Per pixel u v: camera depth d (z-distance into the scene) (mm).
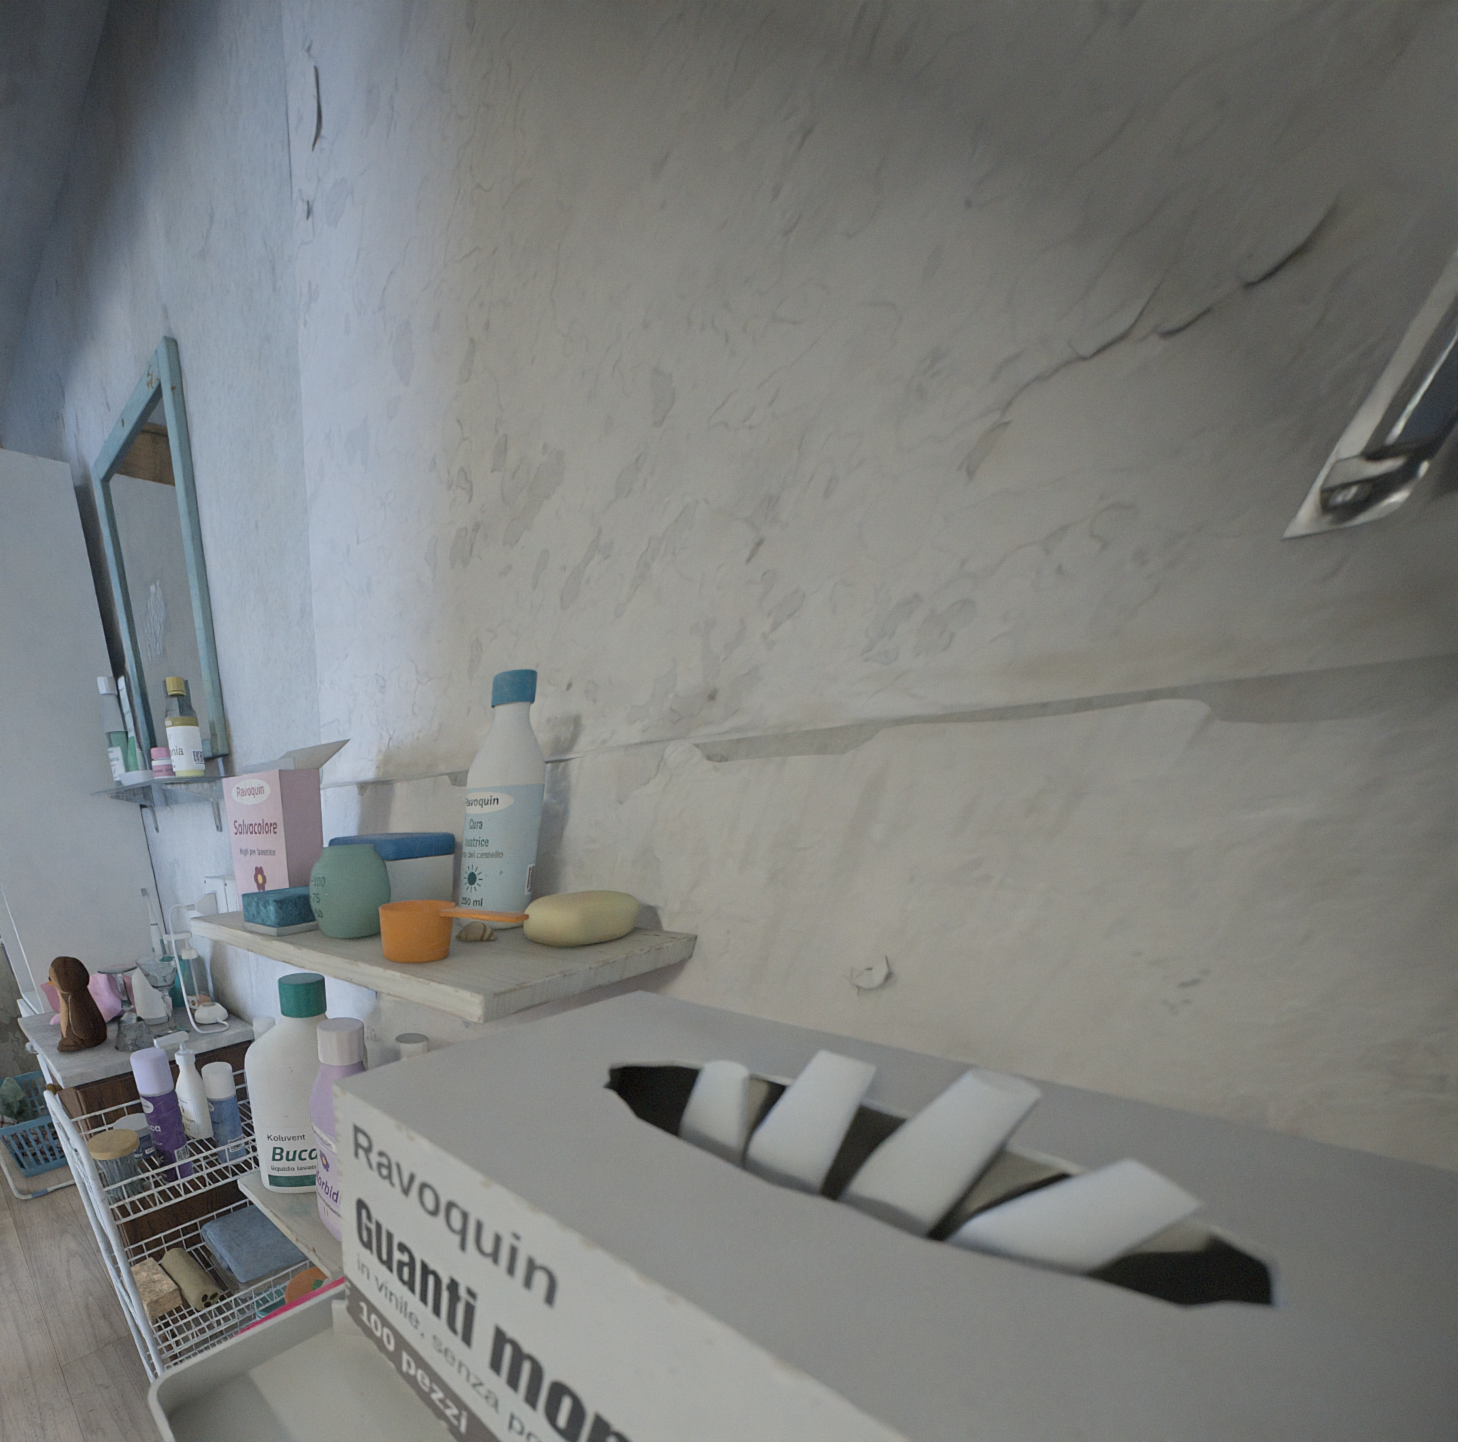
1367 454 201
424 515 521
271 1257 1082
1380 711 214
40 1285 1777
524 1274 136
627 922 413
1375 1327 88
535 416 424
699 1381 103
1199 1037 267
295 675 738
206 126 566
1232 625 244
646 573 403
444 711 575
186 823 1083
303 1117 727
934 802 311
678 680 409
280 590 706
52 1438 1329
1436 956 219
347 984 831
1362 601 222
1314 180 205
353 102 452
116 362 817
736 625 374
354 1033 571
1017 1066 318
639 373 370
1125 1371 84
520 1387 153
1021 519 276
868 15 263
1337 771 223
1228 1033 261
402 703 613
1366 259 203
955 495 289
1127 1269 160
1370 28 191
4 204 801
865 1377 85
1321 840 230
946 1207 131
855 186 282
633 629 421
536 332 406
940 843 314
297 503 637
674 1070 254
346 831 717
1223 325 226
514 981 344
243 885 633
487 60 377
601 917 400
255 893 530
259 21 489
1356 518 218
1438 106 188
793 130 290
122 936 1328
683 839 413
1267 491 229
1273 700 229
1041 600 279
